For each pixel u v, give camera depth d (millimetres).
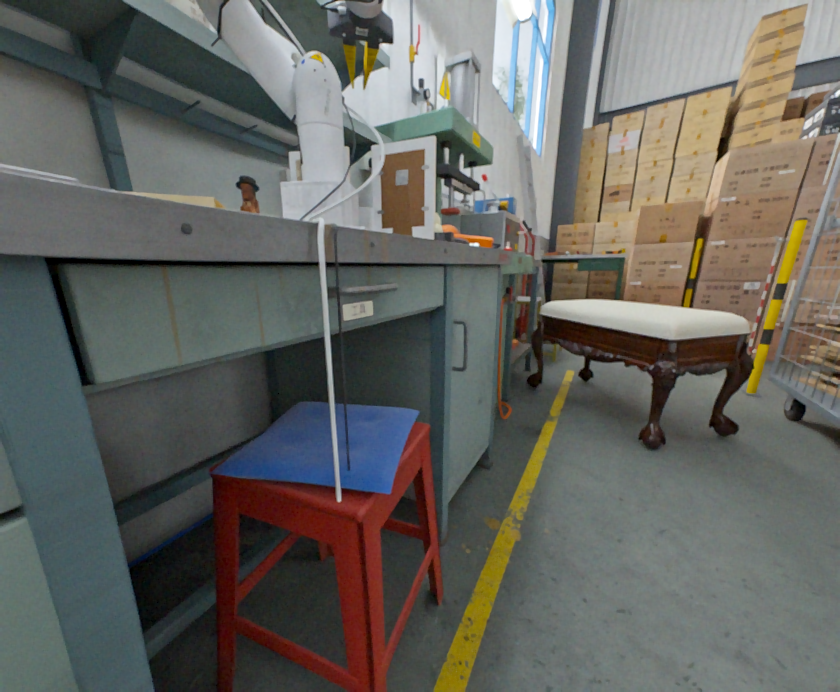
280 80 647
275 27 1015
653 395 1379
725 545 949
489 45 2609
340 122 600
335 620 749
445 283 770
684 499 1127
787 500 1132
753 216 2583
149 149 837
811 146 2393
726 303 2762
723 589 824
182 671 668
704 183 5318
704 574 861
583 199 6129
